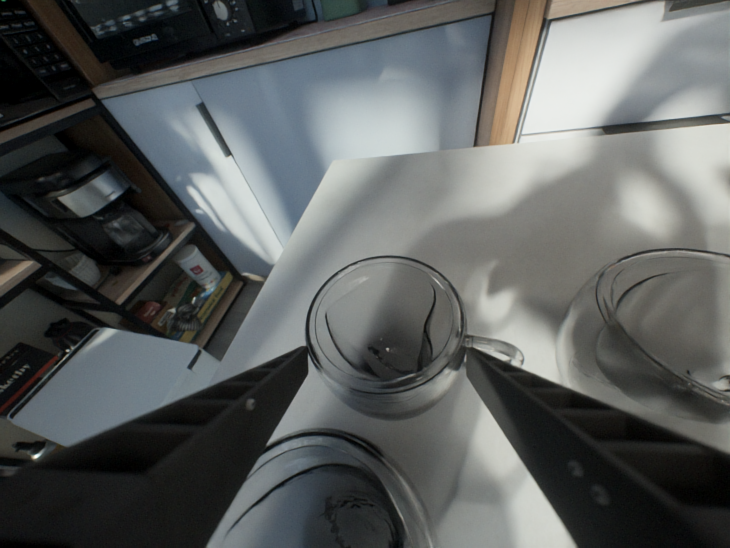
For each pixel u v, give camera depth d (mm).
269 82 653
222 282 1288
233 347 253
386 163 448
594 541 55
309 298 277
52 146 904
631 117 416
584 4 330
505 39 393
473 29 508
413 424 182
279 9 672
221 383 94
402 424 183
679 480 54
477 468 160
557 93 412
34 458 794
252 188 923
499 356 201
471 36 516
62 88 686
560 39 367
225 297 1342
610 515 51
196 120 771
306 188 876
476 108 606
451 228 308
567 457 63
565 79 398
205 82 684
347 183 427
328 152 762
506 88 421
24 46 622
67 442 536
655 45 353
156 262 966
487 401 112
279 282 302
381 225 337
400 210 351
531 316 218
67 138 921
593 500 55
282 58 598
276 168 840
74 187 749
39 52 644
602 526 53
